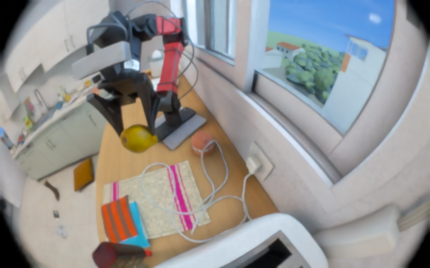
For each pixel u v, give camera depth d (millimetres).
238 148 435
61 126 845
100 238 198
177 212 291
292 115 242
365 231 53
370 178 77
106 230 218
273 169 282
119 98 198
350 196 105
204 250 119
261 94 312
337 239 89
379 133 85
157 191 332
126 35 143
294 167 209
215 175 378
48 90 736
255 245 112
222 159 417
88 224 755
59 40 417
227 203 320
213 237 253
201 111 588
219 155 427
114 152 424
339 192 123
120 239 208
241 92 314
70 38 515
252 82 309
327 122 173
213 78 421
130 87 177
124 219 250
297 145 200
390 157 52
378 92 75
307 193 193
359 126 116
